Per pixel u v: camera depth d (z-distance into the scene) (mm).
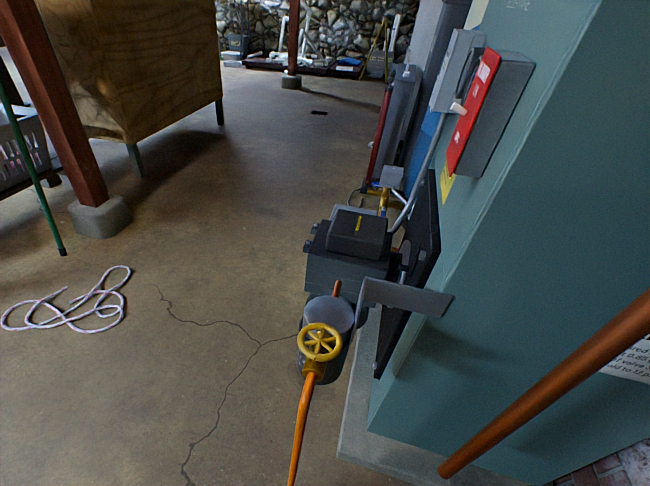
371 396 843
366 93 3575
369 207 1708
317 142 2395
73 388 901
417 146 1350
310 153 2232
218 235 1470
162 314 1112
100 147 2180
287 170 2013
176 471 758
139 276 1250
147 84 1708
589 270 362
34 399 874
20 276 1226
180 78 1954
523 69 315
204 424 841
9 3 917
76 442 797
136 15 1537
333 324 421
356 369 921
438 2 1740
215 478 750
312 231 784
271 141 2376
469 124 361
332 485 748
